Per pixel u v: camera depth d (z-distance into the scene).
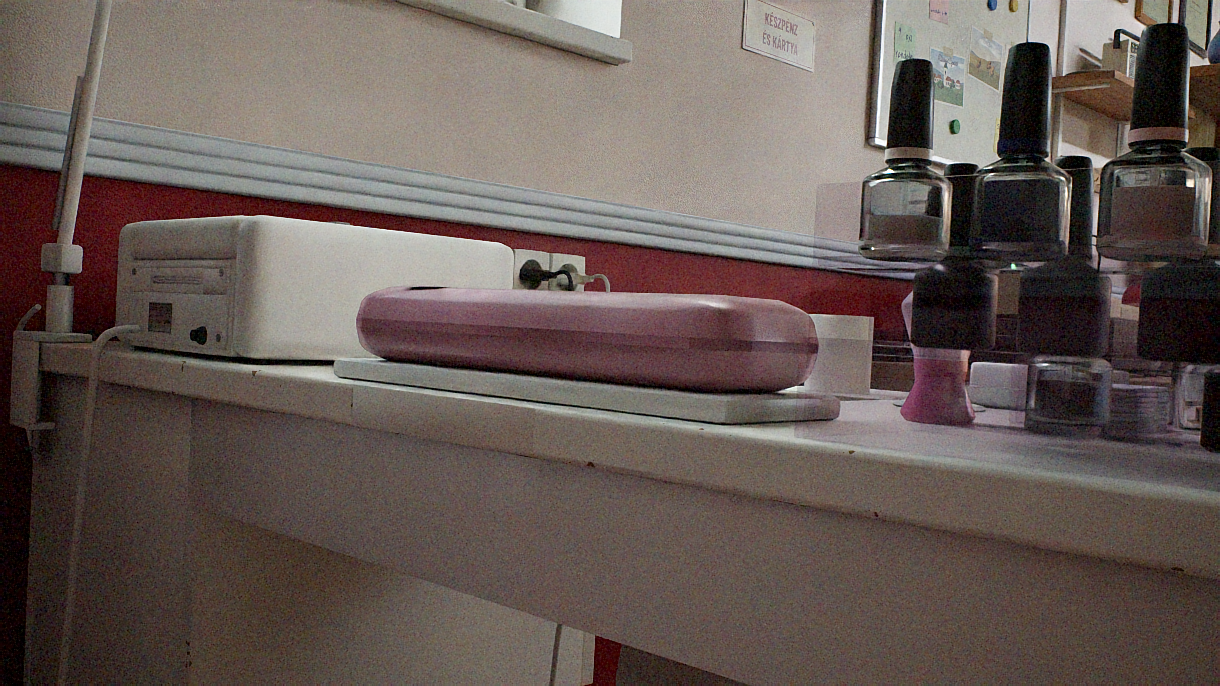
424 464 0.625
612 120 1.616
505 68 1.470
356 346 0.833
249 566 0.852
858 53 2.061
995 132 2.434
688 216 1.729
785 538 0.457
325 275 0.811
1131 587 0.364
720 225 1.784
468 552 0.597
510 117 1.481
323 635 0.901
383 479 0.652
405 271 0.860
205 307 0.816
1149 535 0.345
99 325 1.118
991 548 0.397
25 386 0.985
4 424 1.060
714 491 0.483
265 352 0.783
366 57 1.320
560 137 1.546
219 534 0.833
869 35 2.085
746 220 1.850
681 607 0.494
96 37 0.990
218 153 1.186
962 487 0.388
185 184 1.162
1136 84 0.378
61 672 0.866
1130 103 2.731
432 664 0.980
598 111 1.595
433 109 1.392
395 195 1.346
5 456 1.062
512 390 0.578
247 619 0.853
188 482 0.828
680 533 0.496
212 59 1.187
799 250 1.940
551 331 0.564
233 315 0.796
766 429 0.480
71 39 1.085
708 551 0.485
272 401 0.709
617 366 0.538
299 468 0.715
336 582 0.907
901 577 0.421
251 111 1.221
